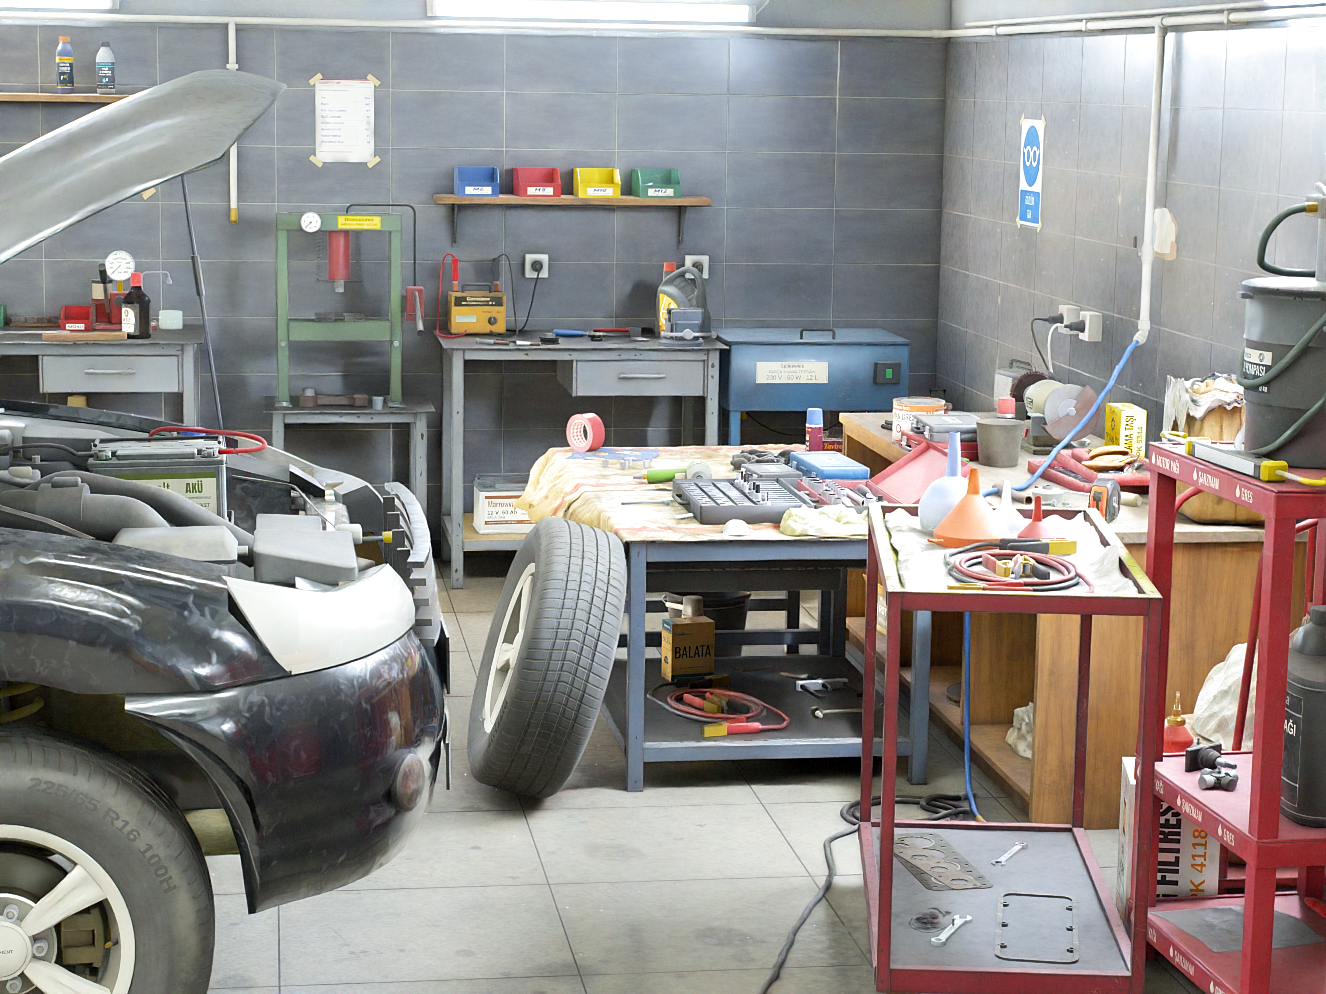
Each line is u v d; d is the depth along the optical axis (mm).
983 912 5234
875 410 9333
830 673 7400
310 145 9399
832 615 7603
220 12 9288
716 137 9617
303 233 9447
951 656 7697
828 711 6886
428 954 5333
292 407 9164
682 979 5210
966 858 5597
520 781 6321
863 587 8367
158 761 4623
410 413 9151
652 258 9655
